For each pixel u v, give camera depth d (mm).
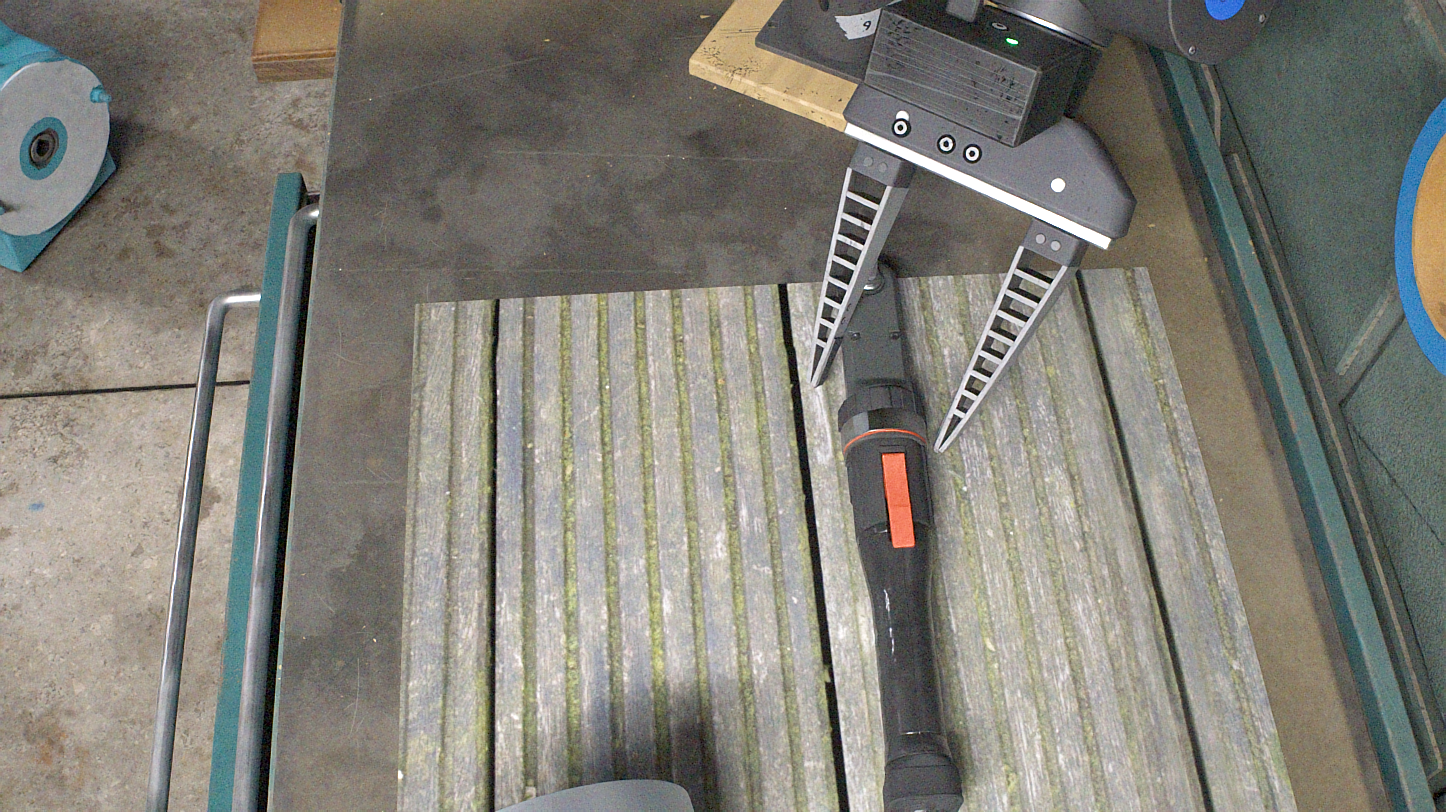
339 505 632
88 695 1599
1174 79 765
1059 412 663
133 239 1954
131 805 1533
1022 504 637
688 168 740
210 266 1931
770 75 759
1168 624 607
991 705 587
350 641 598
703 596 611
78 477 1752
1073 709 586
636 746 575
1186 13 517
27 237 1875
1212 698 589
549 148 746
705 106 763
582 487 638
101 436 1784
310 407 659
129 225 1968
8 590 1667
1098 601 612
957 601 611
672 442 651
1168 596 614
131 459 1767
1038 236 593
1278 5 782
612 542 624
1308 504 635
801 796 565
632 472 642
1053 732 581
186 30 2177
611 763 571
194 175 2018
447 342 678
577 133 751
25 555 1692
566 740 576
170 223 1970
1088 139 579
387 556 619
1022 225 723
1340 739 581
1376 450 705
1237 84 846
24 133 1767
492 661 593
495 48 785
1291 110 777
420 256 706
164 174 2018
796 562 620
